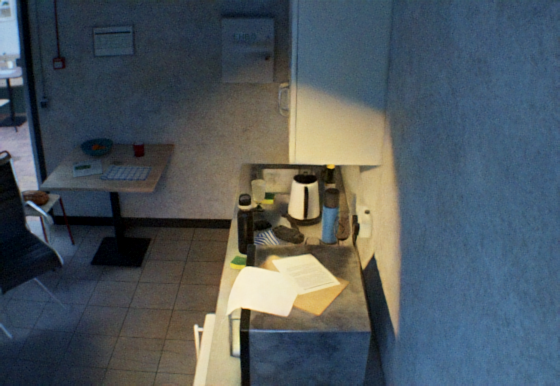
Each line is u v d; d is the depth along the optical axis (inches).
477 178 38.95
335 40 70.88
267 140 166.00
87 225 179.39
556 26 25.58
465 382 39.30
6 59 296.16
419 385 52.95
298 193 106.49
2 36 291.15
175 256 163.76
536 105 28.73
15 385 111.48
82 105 161.15
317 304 66.67
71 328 131.45
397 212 67.37
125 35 151.23
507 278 32.78
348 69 72.58
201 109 161.85
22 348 123.03
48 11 148.04
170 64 155.83
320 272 72.96
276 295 68.26
